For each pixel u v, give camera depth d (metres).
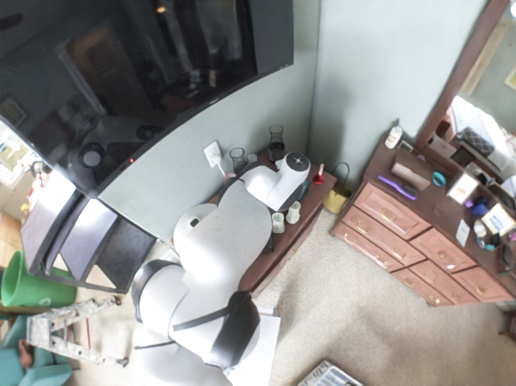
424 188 0.673
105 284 1.457
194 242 0.216
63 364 0.782
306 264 1.410
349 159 1.346
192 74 0.381
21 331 0.669
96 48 0.182
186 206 0.824
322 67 0.915
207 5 0.265
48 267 0.582
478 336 0.683
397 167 0.719
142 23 0.210
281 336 1.146
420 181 0.666
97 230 1.015
